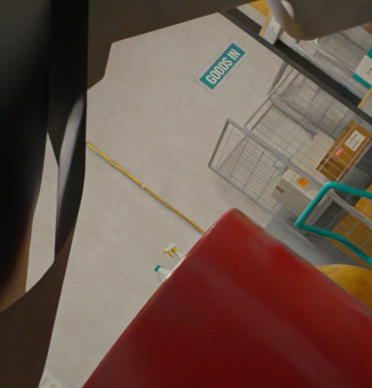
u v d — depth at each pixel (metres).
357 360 0.229
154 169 6.150
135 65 6.406
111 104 6.273
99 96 6.281
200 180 6.171
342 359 0.227
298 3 0.064
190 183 6.152
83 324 5.710
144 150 6.188
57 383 5.555
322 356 0.226
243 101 6.431
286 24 0.070
